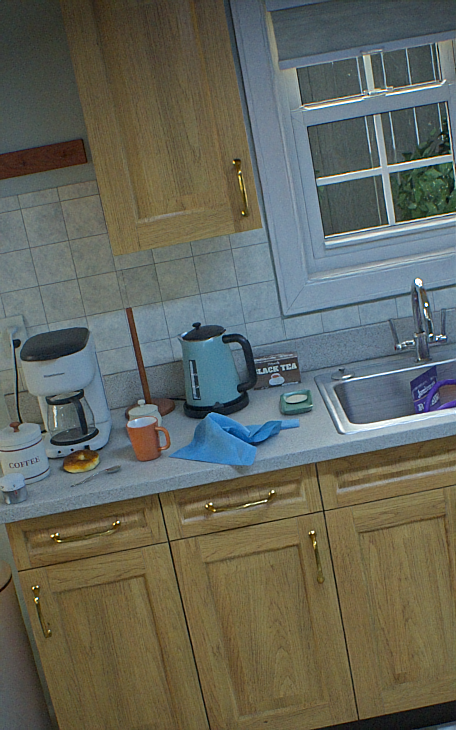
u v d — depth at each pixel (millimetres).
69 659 3525
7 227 3692
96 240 3731
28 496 3372
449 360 3791
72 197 3681
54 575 3434
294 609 3541
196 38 3272
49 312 3790
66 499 3327
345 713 3669
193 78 3303
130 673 3558
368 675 3634
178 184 3390
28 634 4153
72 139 3633
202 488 3390
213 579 3491
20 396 3856
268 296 3839
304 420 3543
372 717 3754
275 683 3614
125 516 3402
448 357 3815
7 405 3861
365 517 3465
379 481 3441
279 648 3577
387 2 3613
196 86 3312
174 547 3440
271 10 3569
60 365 3482
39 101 3588
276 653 3582
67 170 3661
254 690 3615
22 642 3807
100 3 3219
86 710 3593
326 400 3647
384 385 3793
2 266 3729
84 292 3780
